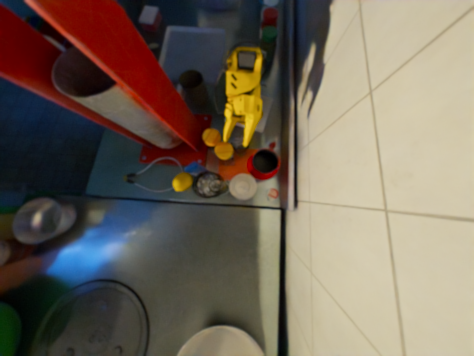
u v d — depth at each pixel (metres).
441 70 0.093
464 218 0.079
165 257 0.385
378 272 0.126
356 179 0.159
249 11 0.571
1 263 0.328
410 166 0.107
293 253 0.338
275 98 0.490
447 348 0.082
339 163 0.191
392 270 0.115
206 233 0.398
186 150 0.433
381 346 0.119
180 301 0.364
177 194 0.420
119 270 0.377
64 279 0.372
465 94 0.082
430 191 0.094
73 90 0.216
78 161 1.360
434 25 0.099
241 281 0.374
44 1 0.103
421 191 0.099
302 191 0.310
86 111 0.256
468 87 0.081
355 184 0.160
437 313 0.087
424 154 0.099
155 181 0.427
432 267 0.091
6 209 0.346
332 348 0.179
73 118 1.453
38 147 1.386
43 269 0.376
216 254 0.387
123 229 0.398
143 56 0.197
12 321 0.321
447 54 0.091
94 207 0.410
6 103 1.482
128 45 0.173
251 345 0.336
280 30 0.552
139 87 0.194
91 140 1.405
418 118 0.104
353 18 0.183
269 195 0.406
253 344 0.331
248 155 0.443
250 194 0.323
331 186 0.205
